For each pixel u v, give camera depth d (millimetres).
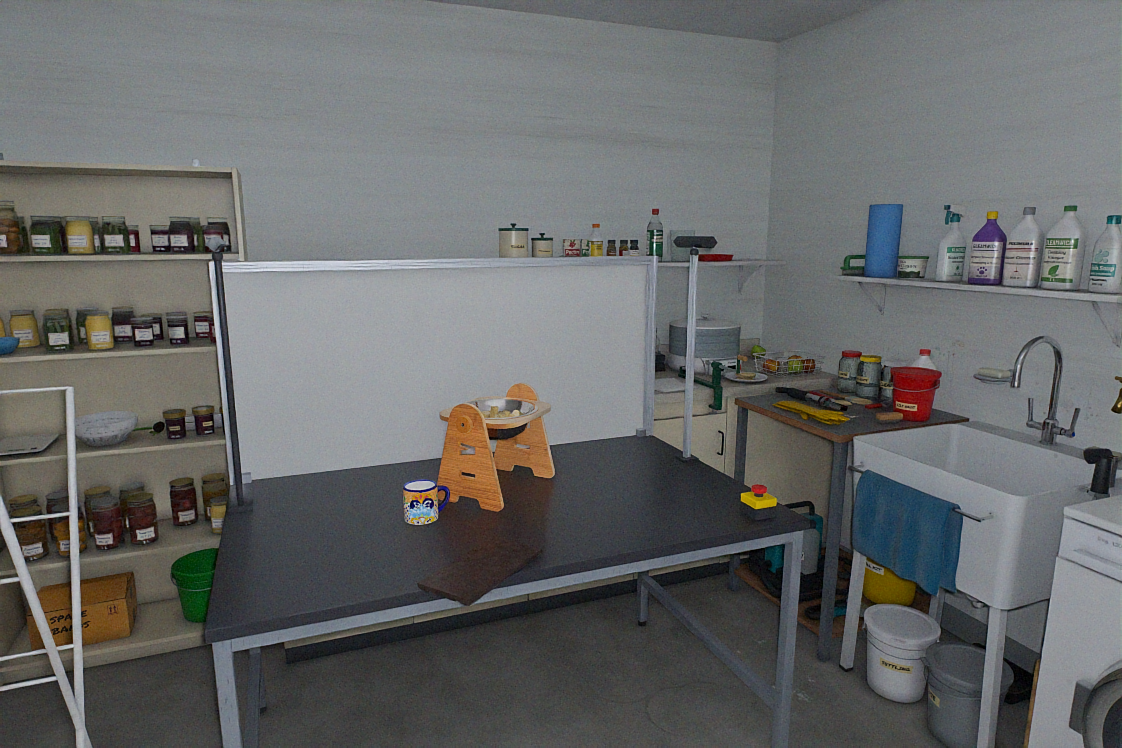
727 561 3205
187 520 2693
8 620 2510
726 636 2712
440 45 2843
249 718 1935
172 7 2490
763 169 3510
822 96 3165
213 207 2646
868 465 2284
